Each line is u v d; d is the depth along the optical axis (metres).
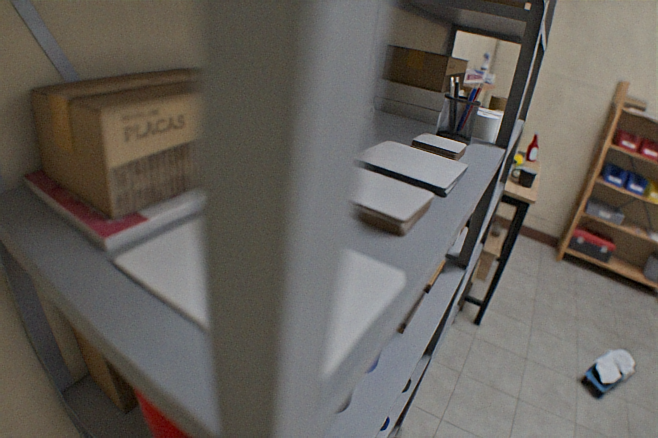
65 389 0.518
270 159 0.085
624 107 2.467
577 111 2.729
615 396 1.735
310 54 0.070
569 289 2.655
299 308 0.110
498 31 1.415
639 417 1.603
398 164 0.547
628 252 2.883
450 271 0.995
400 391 0.633
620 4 2.225
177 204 0.358
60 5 0.336
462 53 1.949
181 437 0.443
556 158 2.965
